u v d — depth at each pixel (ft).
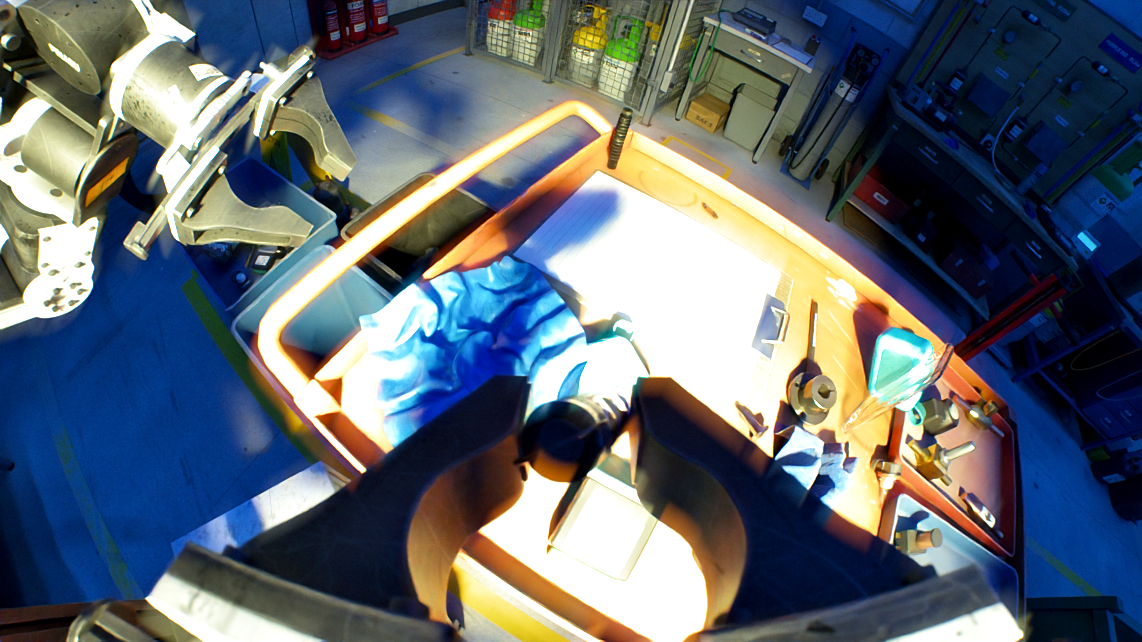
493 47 8.496
